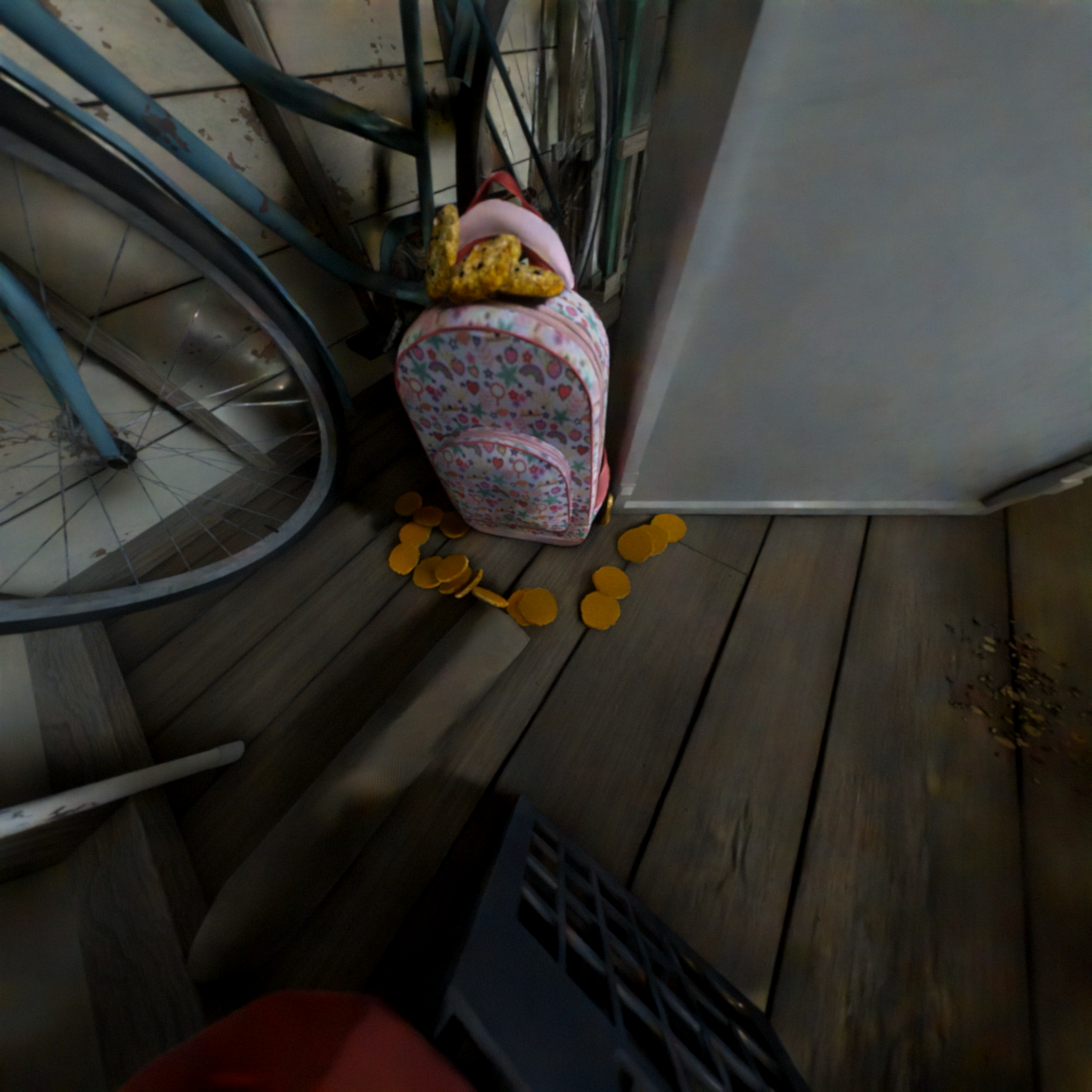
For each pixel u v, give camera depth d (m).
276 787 0.418
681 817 0.361
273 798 0.412
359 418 0.863
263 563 0.600
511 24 0.760
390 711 0.364
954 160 0.199
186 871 0.371
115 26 0.404
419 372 0.291
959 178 0.206
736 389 0.359
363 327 0.829
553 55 0.879
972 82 0.174
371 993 0.313
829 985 0.288
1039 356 0.304
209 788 0.425
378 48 0.601
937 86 0.176
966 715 0.386
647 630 0.484
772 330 0.299
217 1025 0.132
